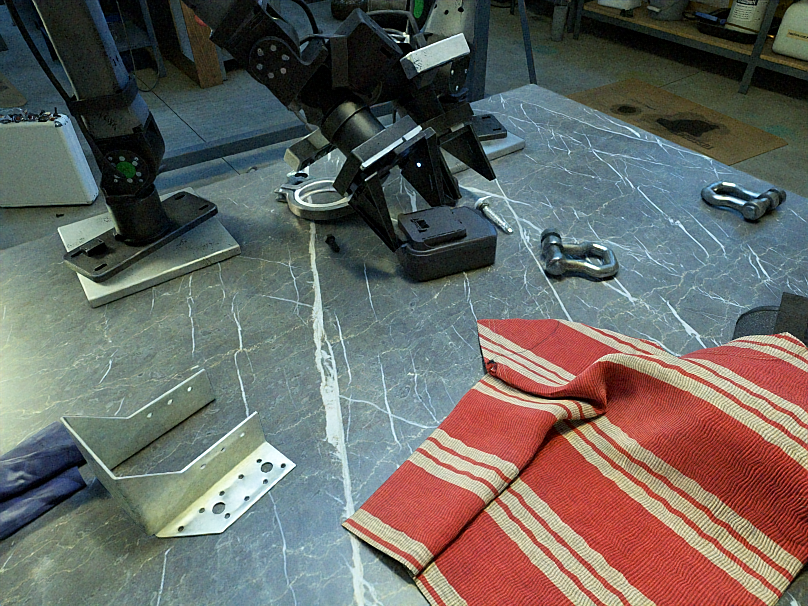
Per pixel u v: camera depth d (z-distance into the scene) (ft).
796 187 8.222
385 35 2.152
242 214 2.709
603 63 12.028
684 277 2.296
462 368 1.961
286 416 1.826
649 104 10.416
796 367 1.641
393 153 2.143
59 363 2.019
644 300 2.199
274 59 2.012
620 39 13.131
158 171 2.396
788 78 11.215
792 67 9.895
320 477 1.661
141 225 2.371
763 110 10.156
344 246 2.501
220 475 1.648
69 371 1.989
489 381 1.901
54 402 1.889
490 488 1.573
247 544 1.517
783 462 1.406
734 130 9.571
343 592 1.421
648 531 1.509
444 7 2.758
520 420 1.711
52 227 7.862
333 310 2.194
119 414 1.846
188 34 10.796
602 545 1.484
